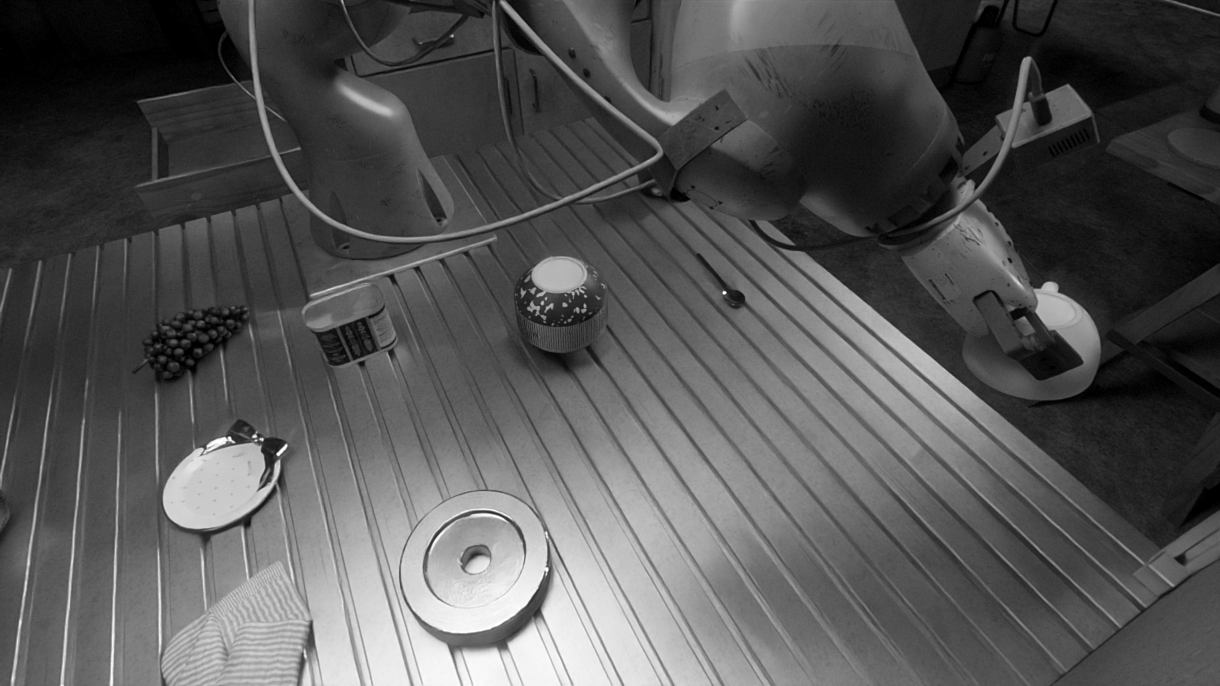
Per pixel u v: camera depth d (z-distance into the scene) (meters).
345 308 0.805
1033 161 0.377
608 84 0.363
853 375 0.825
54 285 0.963
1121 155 1.270
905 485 0.708
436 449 0.747
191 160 1.671
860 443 0.748
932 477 0.714
